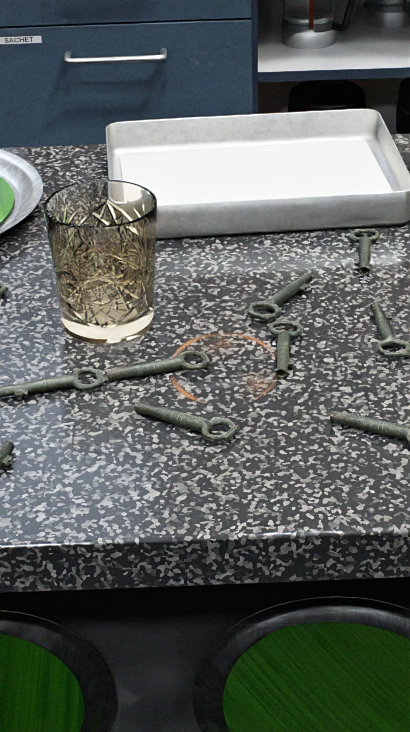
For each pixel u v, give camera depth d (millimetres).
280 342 1171
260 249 1329
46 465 1053
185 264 1308
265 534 980
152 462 1053
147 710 1383
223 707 1372
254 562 989
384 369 1151
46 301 1257
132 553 983
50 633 1457
